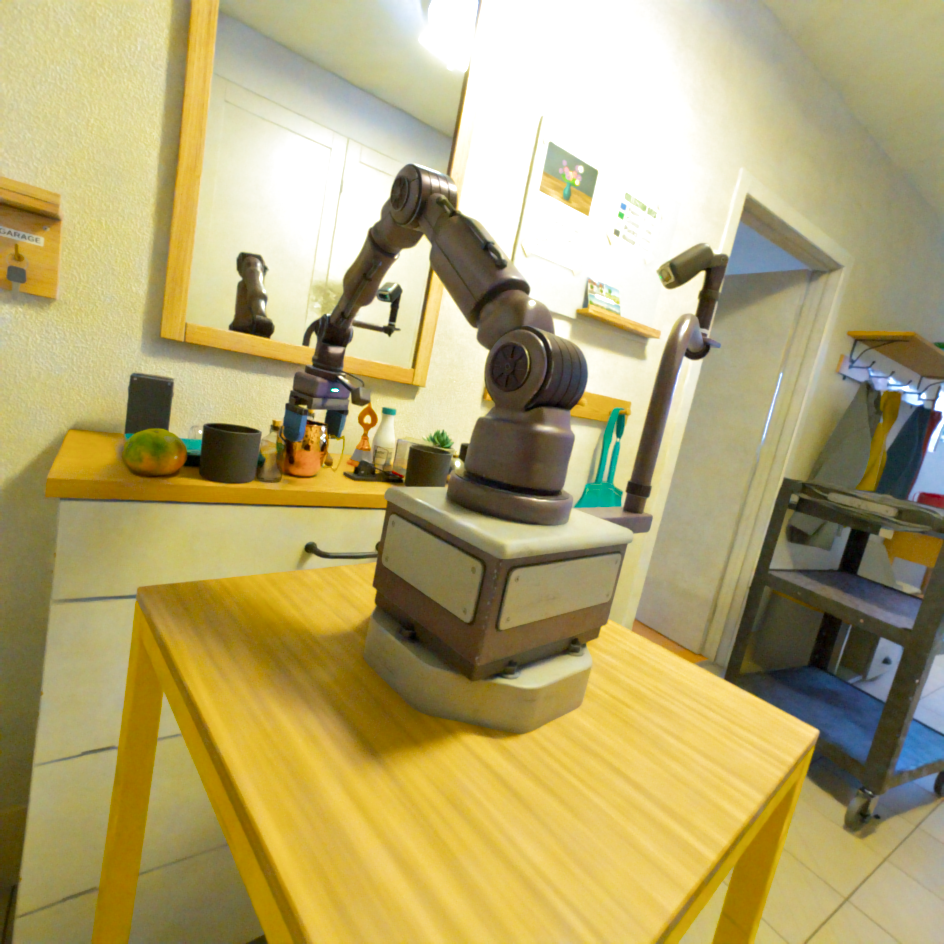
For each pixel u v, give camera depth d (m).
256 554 0.807
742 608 2.606
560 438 0.484
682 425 1.945
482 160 1.260
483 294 0.526
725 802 0.416
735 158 1.776
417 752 0.403
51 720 0.707
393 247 0.698
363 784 0.362
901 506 1.652
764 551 2.038
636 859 0.345
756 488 2.592
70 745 0.727
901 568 3.958
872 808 1.659
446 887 0.300
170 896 0.863
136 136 0.896
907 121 2.101
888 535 1.732
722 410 2.723
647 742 0.473
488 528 0.433
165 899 0.860
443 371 1.337
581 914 0.301
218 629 0.518
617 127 1.464
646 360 1.765
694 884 0.336
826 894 1.413
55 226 0.854
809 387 2.437
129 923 0.630
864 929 1.335
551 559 0.453
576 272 1.485
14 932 0.746
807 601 1.881
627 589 2.019
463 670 0.435
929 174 2.433
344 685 0.469
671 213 1.649
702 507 2.771
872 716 2.048
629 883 0.327
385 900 0.286
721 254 0.841
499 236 1.335
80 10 0.828
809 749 0.534
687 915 0.342
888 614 1.802
